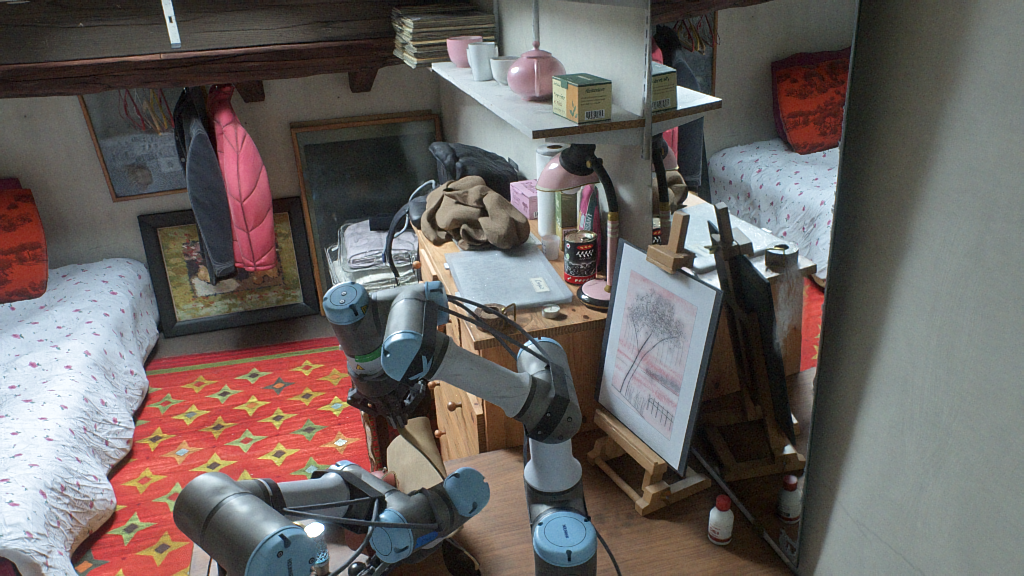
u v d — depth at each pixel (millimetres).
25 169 3280
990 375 787
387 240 2478
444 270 1750
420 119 3646
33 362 2557
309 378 3224
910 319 884
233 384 3203
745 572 1204
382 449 2499
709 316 1174
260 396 3106
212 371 3314
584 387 1572
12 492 1979
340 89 3524
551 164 1553
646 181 1529
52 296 3097
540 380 950
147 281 3477
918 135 829
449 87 3391
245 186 2867
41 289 3090
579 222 1708
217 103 2913
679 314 1239
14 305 3031
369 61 2895
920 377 883
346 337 989
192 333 3654
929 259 842
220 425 2923
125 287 3229
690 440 1240
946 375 844
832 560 1111
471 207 1924
